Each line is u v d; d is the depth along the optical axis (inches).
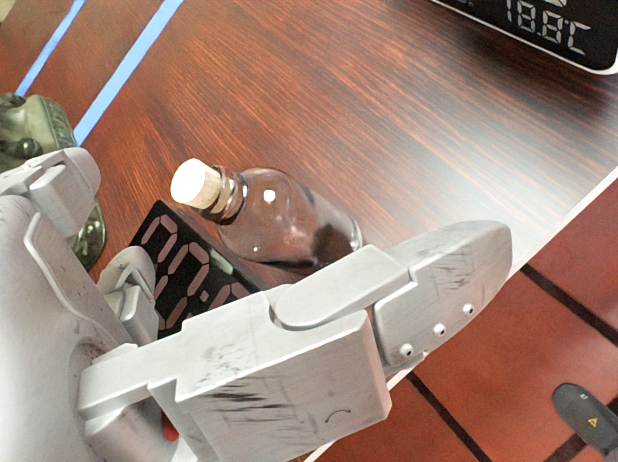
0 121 14.67
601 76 6.47
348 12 9.82
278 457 3.01
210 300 8.53
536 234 6.36
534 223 6.41
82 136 15.56
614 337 29.66
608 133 6.20
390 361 3.26
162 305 9.24
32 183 4.93
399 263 3.16
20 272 3.05
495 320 33.97
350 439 37.72
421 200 7.53
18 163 13.38
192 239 9.38
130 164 13.21
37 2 23.07
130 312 5.94
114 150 14.00
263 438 2.88
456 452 32.90
